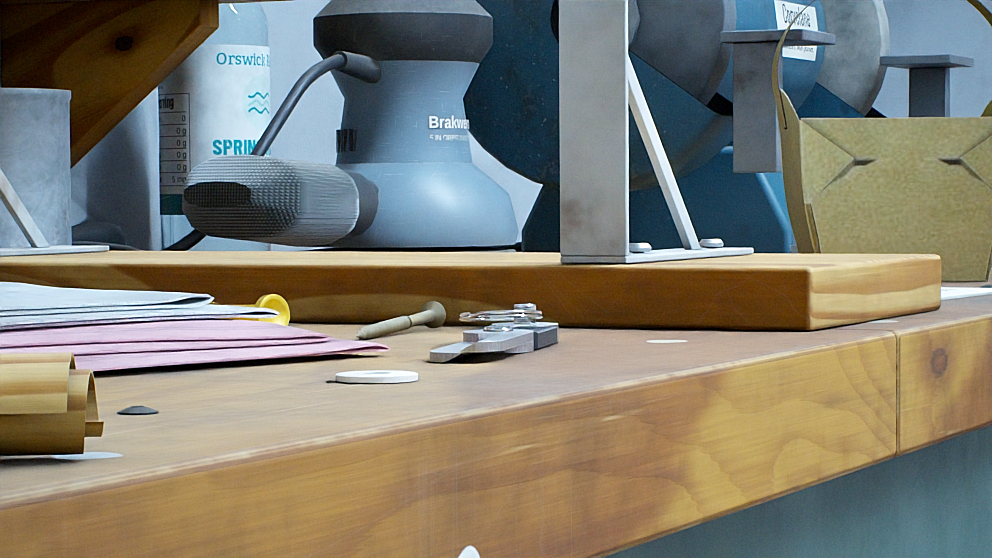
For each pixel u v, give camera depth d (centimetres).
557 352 65.0
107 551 37.4
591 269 76.2
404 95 130.3
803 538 77.7
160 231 155.5
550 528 51.9
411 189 128.6
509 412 50.1
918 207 111.0
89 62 138.1
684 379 58.7
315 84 172.6
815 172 110.8
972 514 95.8
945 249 111.3
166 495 38.8
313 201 118.5
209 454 40.4
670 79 136.7
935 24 276.8
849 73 163.9
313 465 43.0
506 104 140.6
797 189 113.1
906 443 75.2
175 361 58.8
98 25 137.7
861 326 76.3
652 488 56.9
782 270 73.6
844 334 72.1
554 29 140.6
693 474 59.2
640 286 75.5
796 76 153.0
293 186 117.2
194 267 82.1
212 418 46.7
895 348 73.9
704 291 74.6
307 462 42.8
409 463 46.2
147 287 82.9
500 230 130.7
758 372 63.2
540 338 65.9
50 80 139.3
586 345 67.9
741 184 145.3
